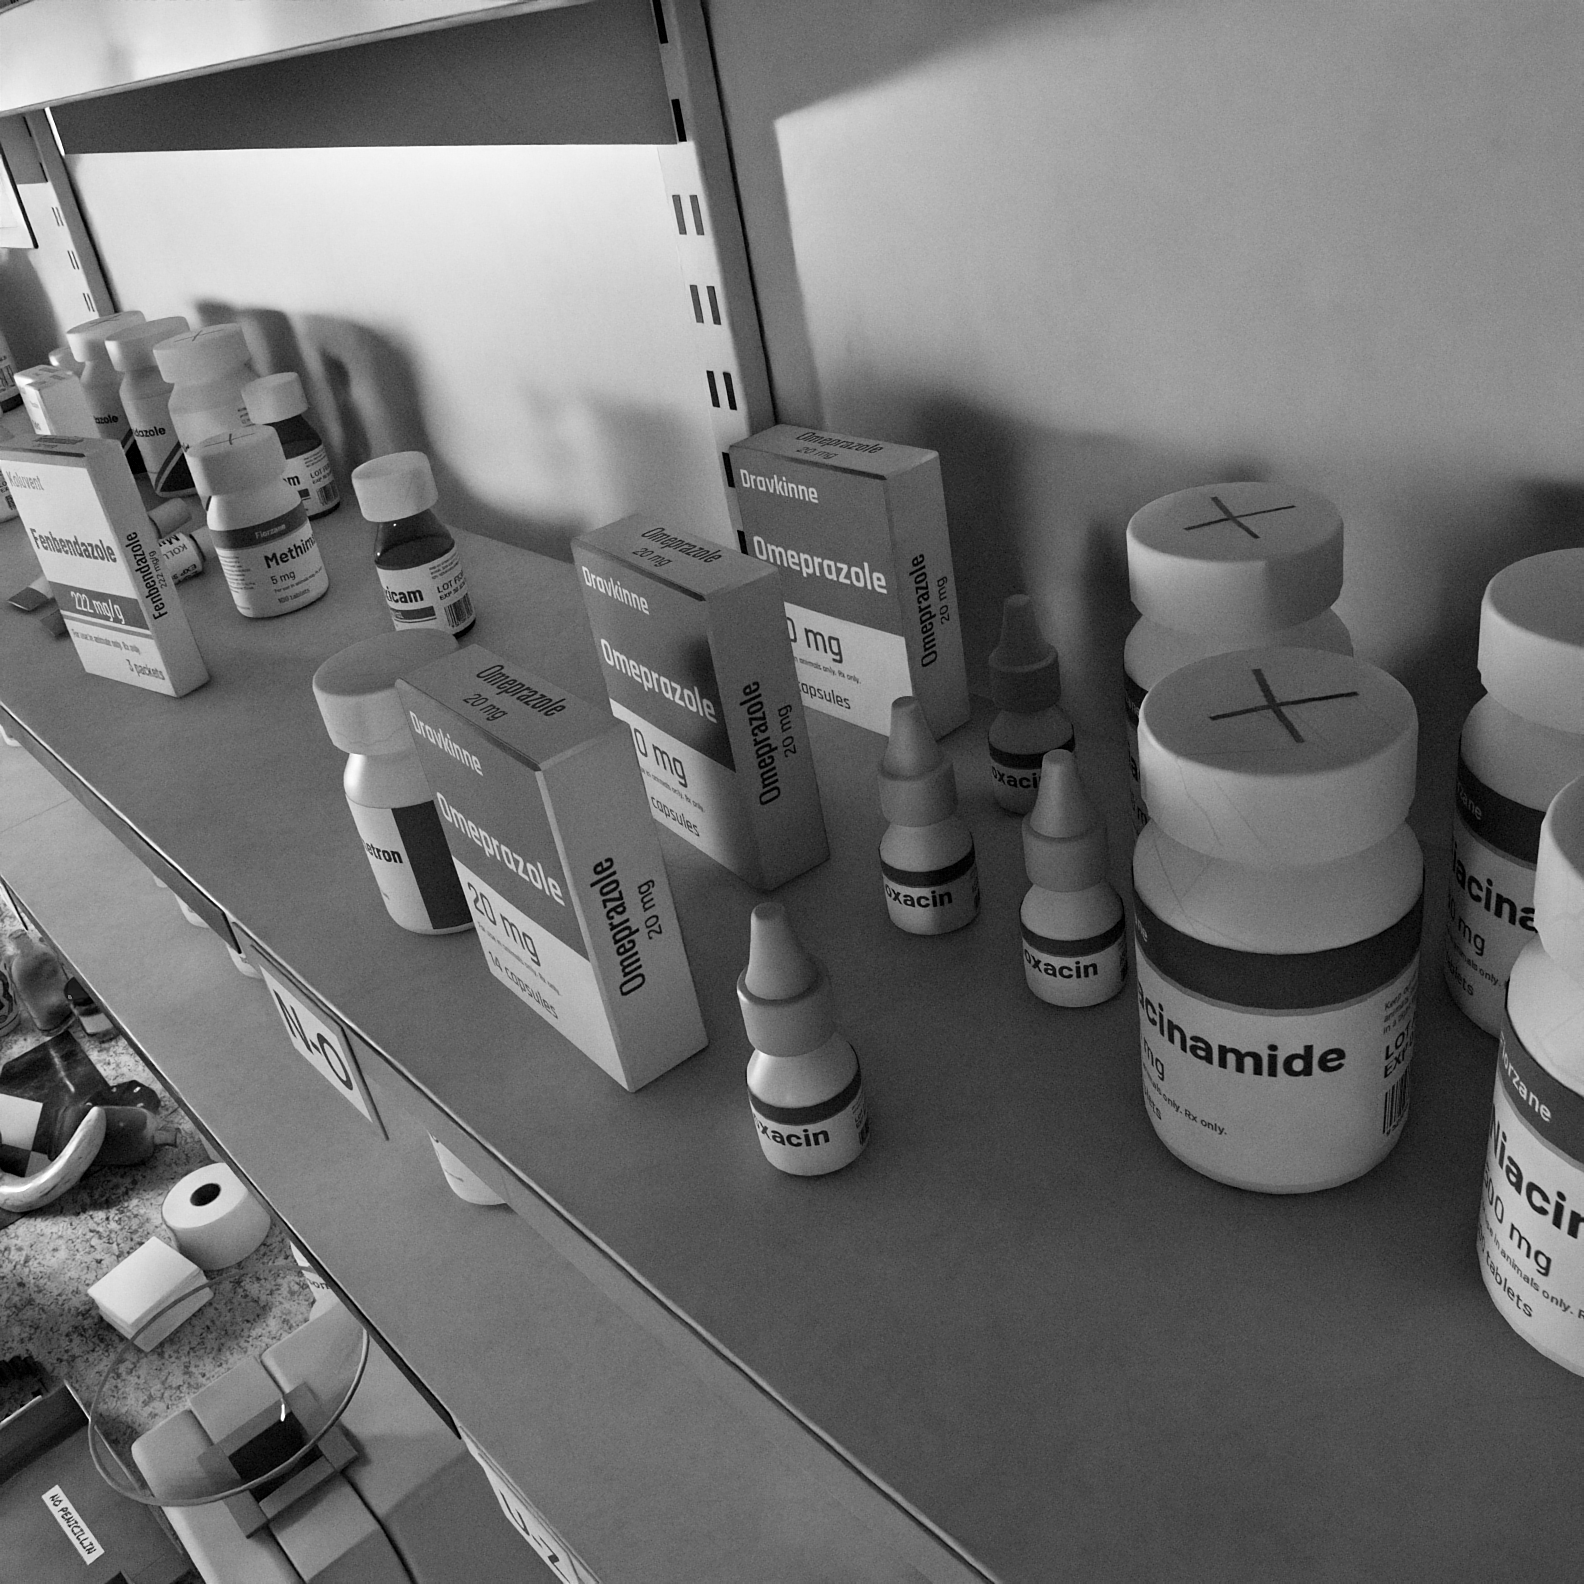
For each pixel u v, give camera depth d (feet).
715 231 1.674
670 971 1.181
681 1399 1.938
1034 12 1.286
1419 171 1.097
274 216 2.645
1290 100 1.148
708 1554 1.737
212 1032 2.832
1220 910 0.899
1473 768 1.013
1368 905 0.881
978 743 1.592
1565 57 0.983
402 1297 2.171
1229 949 0.899
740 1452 1.853
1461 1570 0.754
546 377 2.185
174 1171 4.759
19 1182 4.677
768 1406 0.936
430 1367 2.050
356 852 1.617
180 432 2.733
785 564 1.629
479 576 2.292
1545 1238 0.807
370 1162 2.440
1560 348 1.078
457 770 1.187
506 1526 2.768
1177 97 1.221
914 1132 1.110
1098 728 1.642
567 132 1.553
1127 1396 0.884
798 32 1.505
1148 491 1.439
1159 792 0.906
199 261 3.014
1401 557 1.261
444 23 0.528
